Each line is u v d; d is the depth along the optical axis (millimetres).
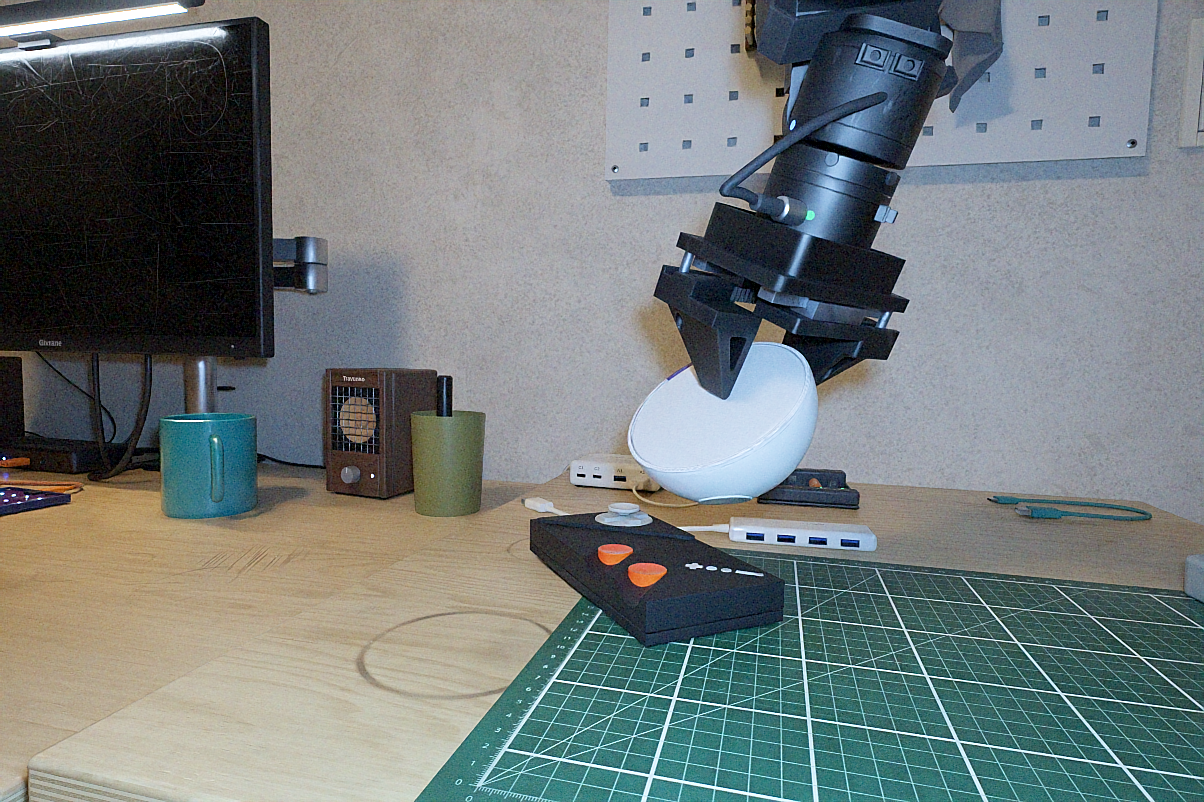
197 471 597
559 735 232
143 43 656
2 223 718
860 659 297
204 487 599
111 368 1008
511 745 226
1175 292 662
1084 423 690
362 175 881
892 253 725
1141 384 675
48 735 264
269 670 280
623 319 805
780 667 287
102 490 708
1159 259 664
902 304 336
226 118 638
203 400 843
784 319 300
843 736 236
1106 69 648
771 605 330
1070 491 697
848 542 485
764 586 327
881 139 284
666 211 783
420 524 599
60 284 704
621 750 224
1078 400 690
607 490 670
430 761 221
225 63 634
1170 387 669
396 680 274
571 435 831
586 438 826
